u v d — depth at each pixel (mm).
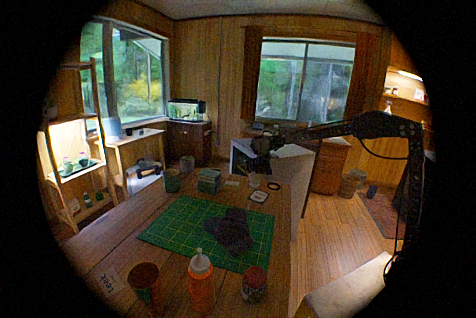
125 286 405
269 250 563
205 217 699
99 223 608
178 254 528
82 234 543
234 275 475
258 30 2304
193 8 2208
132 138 1901
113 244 530
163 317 349
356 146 2514
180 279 450
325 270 1240
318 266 1277
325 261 1320
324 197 2239
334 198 2223
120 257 488
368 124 386
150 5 2048
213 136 3120
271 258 536
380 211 1940
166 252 530
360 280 488
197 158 2911
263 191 914
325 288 474
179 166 1147
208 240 589
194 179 994
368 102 2284
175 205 758
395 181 2487
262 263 515
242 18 2386
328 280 1158
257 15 2305
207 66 2755
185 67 2857
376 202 2127
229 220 641
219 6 2140
